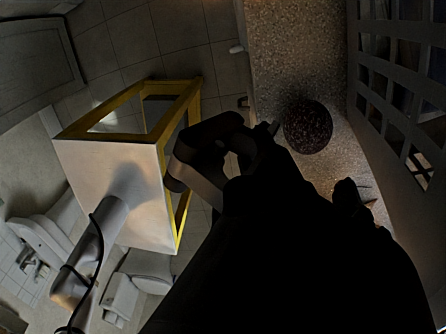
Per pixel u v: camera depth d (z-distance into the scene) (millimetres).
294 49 228
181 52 1057
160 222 618
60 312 1103
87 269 1501
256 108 279
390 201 145
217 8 912
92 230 467
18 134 1018
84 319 304
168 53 1064
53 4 759
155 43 1036
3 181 888
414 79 97
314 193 71
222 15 930
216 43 1015
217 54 1047
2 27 548
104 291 1641
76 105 1288
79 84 1107
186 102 749
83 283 369
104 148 483
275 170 85
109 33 1009
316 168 321
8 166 933
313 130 216
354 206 113
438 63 124
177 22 966
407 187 117
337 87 245
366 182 325
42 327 912
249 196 67
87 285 374
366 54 164
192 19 953
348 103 242
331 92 250
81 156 507
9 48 611
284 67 242
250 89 796
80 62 1112
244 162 120
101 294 1591
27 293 890
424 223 93
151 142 468
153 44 1040
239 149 120
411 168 295
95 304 1481
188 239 1992
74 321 294
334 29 206
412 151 244
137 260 1950
